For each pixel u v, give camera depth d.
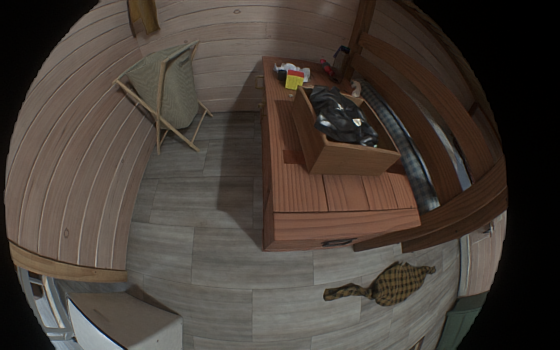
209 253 0.735
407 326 0.464
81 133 0.341
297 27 0.494
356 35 0.401
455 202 0.175
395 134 0.493
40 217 0.143
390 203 0.316
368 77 0.500
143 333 0.303
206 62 0.727
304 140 0.347
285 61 0.642
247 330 0.580
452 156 0.302
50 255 0.165
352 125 0.258
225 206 0.835
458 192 0.168
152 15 0.269
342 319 0.585
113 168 0.610
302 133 0.355
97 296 0.358
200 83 0.877
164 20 0.354
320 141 0.263
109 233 0.574
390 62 0.311
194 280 0.676
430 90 0.186
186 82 0.639
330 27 0.444
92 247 0.435
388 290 0.572
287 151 0.364
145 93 0.554
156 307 0.583
